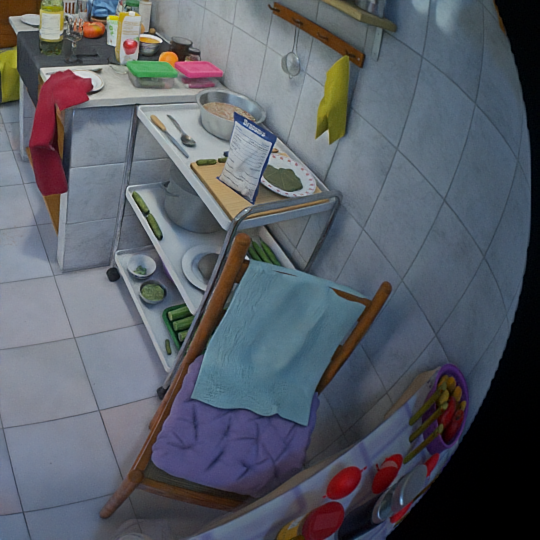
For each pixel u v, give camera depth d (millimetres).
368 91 887
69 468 1217
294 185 1086
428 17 602
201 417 876
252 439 806
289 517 441
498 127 427
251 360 953
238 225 947
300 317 876
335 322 827
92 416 1374
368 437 520
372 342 900
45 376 1504
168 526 1017
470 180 557
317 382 873
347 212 1026
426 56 649
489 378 323
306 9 1055
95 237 1814
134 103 1464
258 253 1329
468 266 558
